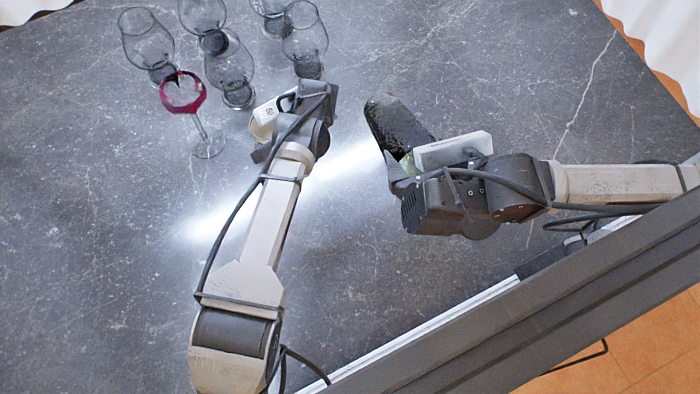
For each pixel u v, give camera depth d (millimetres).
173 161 1147
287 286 1056
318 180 1136
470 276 1067
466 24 1280
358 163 1150
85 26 1266
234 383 599
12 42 1248
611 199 608
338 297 1050
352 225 1102
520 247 1089
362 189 1130
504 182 575
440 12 1292
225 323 597
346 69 1233
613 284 217
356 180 1137
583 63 1245
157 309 1038
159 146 1159
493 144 1170
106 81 1215
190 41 1255
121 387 988
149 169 1140
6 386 986
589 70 1239
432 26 1277
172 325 1028
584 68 1241
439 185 616
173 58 1238
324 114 812
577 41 1267
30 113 1184
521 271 1045
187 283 1056
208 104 1197
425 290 1056
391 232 1097
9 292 1046
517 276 1047
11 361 1001
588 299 214
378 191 1128
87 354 1007
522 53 1253
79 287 1051
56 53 1239
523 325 210
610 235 217
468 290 1057
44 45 1246
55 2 1264
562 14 1294
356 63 1239
